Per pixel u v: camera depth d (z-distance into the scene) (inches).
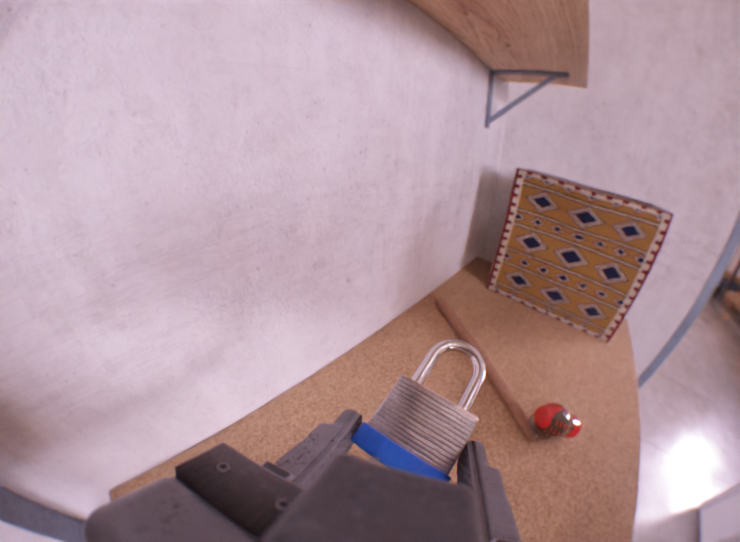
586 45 6.83
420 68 9.86
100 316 4.70
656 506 12.97
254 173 6.93
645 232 10.11
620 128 13.00
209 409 8.62
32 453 2.89
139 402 6.14
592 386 10.95
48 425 3.49
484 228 25.89
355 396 11.77
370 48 7.59
